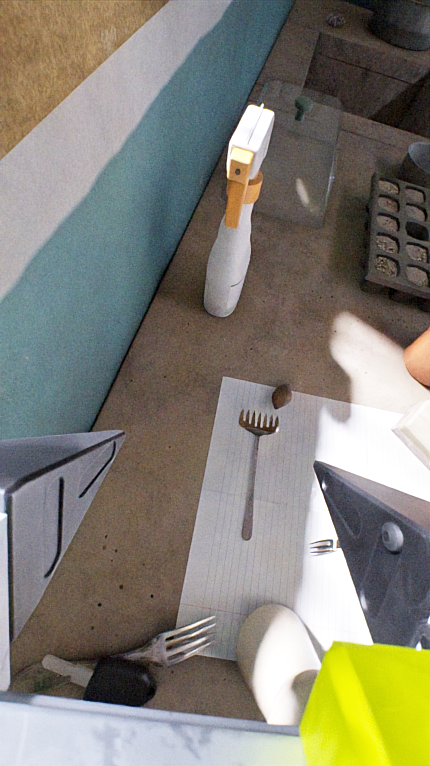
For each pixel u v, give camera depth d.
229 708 0.246
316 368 0.391
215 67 0.374
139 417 0.335
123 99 0.202
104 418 0.329
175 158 0.334
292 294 0.437
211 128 0.443
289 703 0.159
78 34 0.143
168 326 0.388
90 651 0.249
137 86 0.214
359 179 0.579
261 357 0.387
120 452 0.317
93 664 0.242
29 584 0.052
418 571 0.051
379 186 0.502
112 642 0.253
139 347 0.370
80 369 0.262
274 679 0.192
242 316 0.409
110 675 0.230
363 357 0.408
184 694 0.246
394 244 0.444
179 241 0.459
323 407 0.369
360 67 0.915
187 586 0.276
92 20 0.149
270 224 0.492
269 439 0.344
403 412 0.382
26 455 0.058
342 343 0.413
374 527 0.065
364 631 0.280
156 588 0.273
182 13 0.246
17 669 0.239
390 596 0.057
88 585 0.267
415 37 0.870
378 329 0.432
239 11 0.401
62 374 0.234
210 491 0.313
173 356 0.371
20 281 0.161
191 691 0.247
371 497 0.069
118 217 0.247
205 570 0.283
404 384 0.399
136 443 0.323
